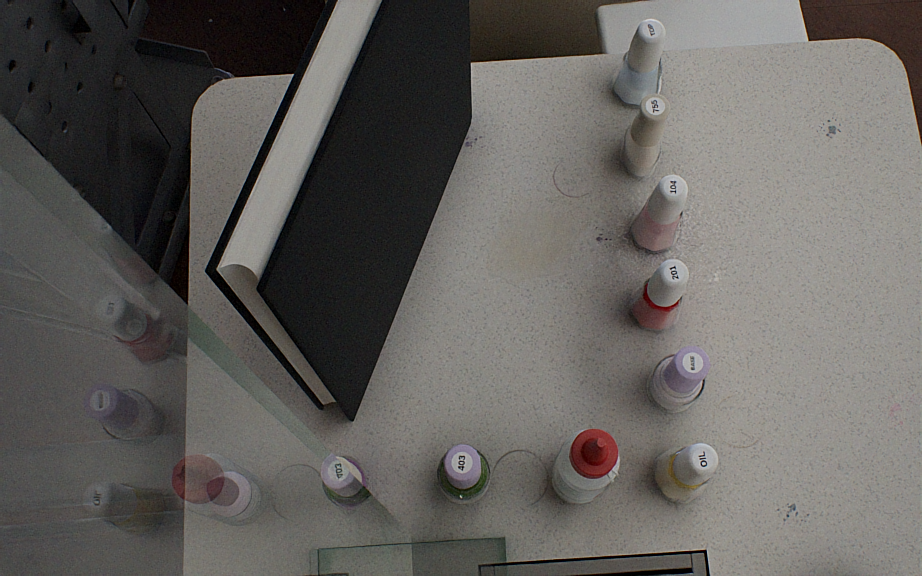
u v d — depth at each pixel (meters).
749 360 0.674
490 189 0.712
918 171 0.711
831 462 0.654
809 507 0.646
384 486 0.655
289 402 0.671
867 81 0.731
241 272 0.410
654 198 0.638
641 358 0.676
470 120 0.718
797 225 0.701
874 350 0.675
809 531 0.642
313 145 0.414
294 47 1.604
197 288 0.695
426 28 0.506
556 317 0.685
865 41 0.740
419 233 0.671
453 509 0.650
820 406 0.665
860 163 0.713
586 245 0.699
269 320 0.477
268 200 0.408
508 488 0.653
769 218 0.703
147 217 1.348
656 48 0.663
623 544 0.642
